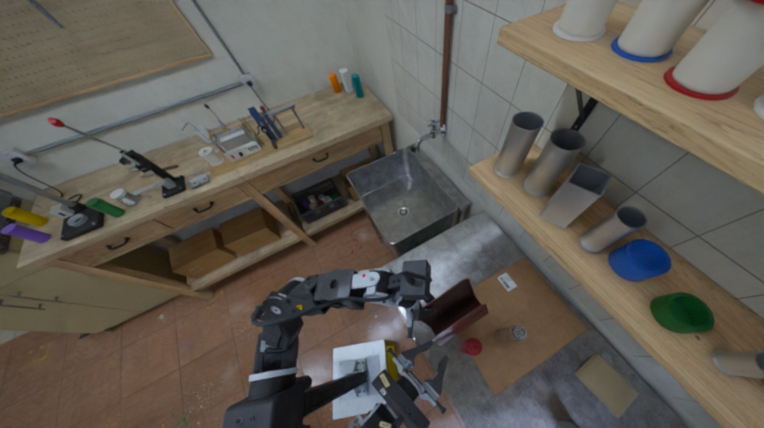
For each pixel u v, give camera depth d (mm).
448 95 839
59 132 1095
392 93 1267
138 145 1277
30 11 832
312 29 1280
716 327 392
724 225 379
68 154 1166
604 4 272
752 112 223
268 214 1839
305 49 1332
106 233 1063
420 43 827
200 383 1560
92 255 1129
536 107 563
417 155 1249
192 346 1673
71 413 1512
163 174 1121
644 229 484
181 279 1830
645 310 409
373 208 1348
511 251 915
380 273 365
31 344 1734
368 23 1099
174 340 1699
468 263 900
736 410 339
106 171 1245
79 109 1073
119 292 1503
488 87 660
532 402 684
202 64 1166
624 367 715
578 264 455
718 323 394
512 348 750
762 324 390
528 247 886
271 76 1346
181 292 1621
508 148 500
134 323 1772
